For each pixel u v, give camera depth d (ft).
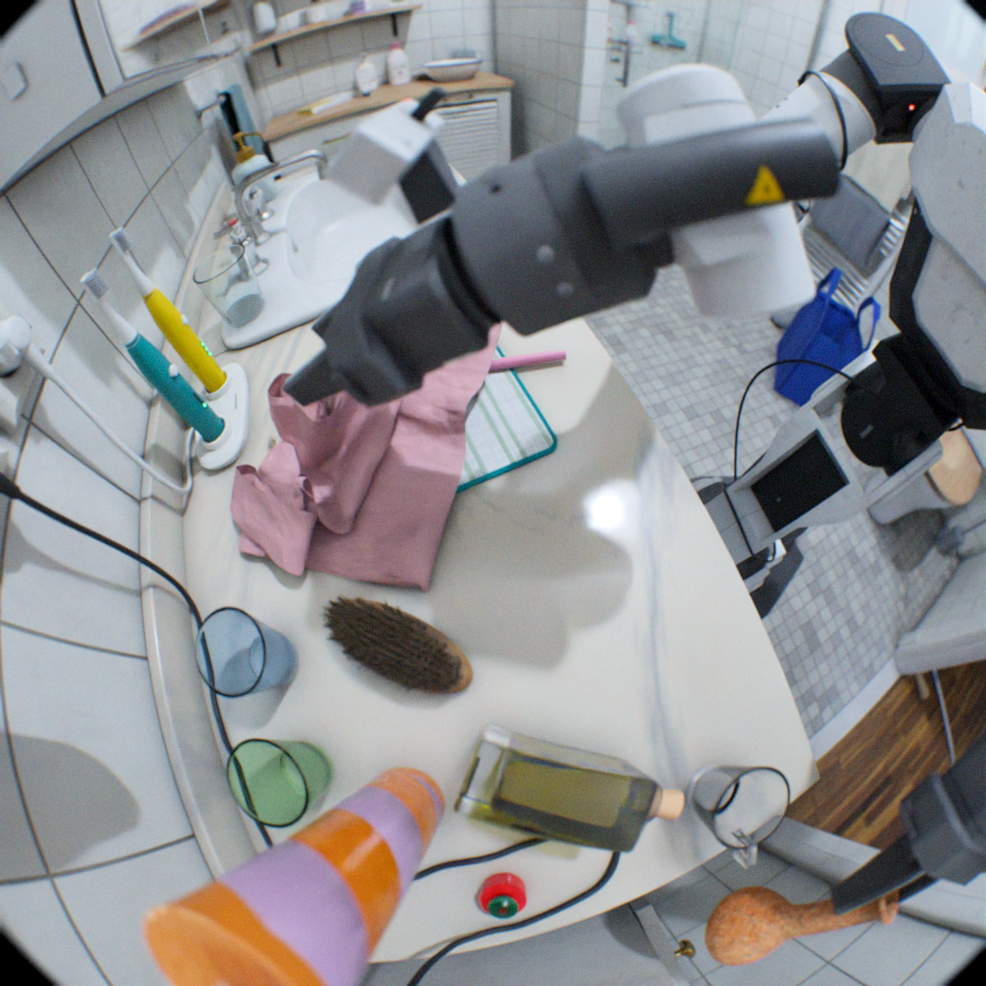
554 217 0.458
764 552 1.791
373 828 0.469
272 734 0.873
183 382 0.971
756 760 0.813
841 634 3.425
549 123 3.990
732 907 0.433
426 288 0.541
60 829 0.235
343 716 0.908
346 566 1.069
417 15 3.076
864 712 2.984
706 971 0.871
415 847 0.509
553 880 0.709
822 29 1.873
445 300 0.557
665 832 0.751
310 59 3.184
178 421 1.258
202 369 1.169
